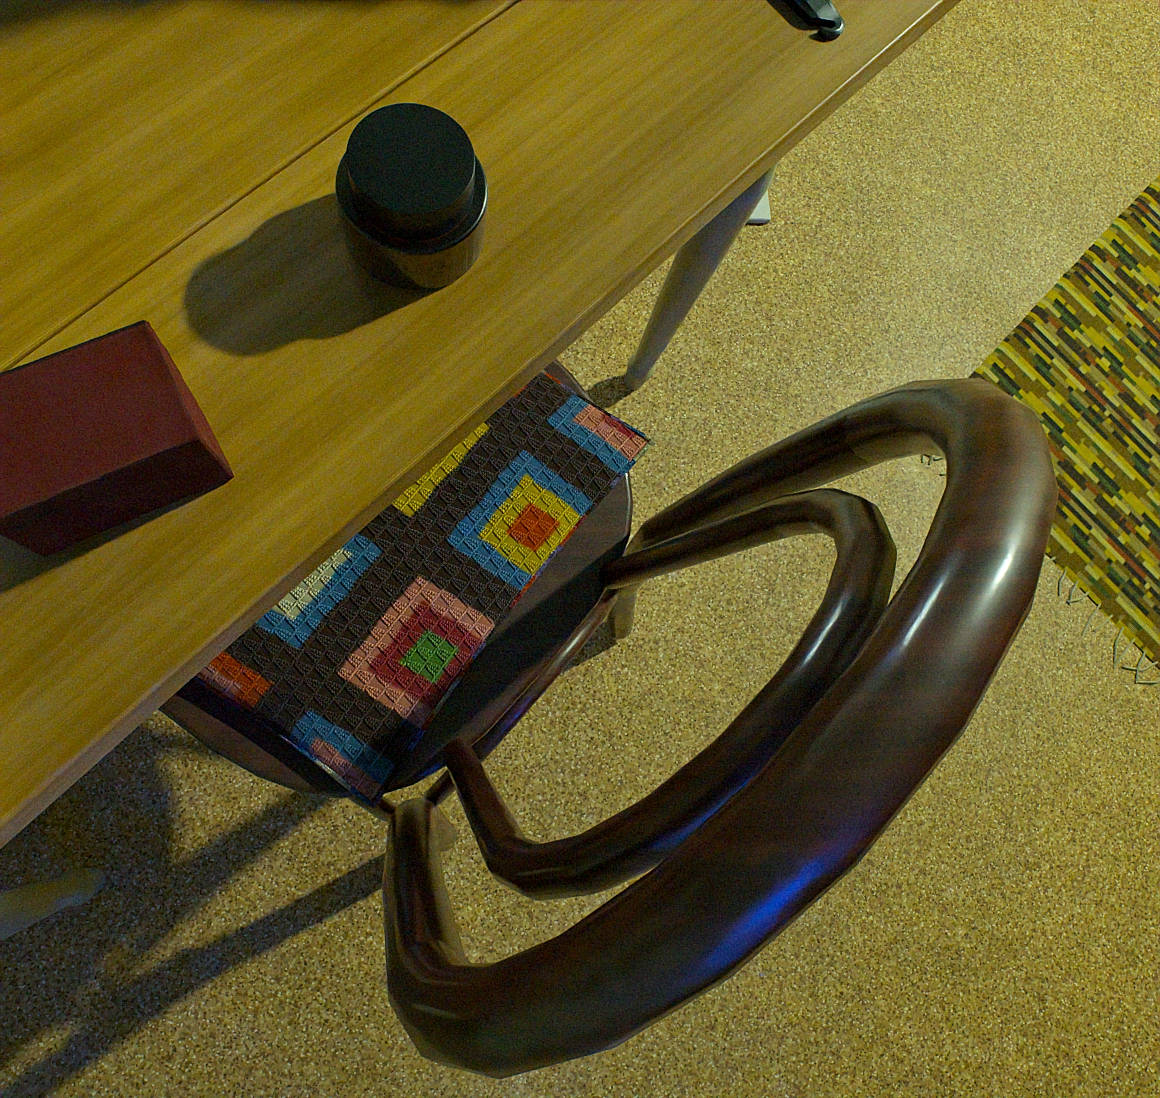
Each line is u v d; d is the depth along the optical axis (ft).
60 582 1.142
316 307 1.276
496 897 3.438
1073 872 3.800
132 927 3.231
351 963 3.312
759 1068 3.438
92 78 1.306
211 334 1.245
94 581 1.148
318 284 1.285
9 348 1.199
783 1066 3.452
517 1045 0.852
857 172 4.451
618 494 2.286
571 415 2.255
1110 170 4.699
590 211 1.378
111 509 1.109
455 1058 0.938
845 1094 3.463
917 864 3.708
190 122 1.313
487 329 1.308
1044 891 3.762
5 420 1.013
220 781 3.386
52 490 1.006
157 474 1.082
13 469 1.003
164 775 3.362
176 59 1.333
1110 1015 3.686
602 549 2.246
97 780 3.324
